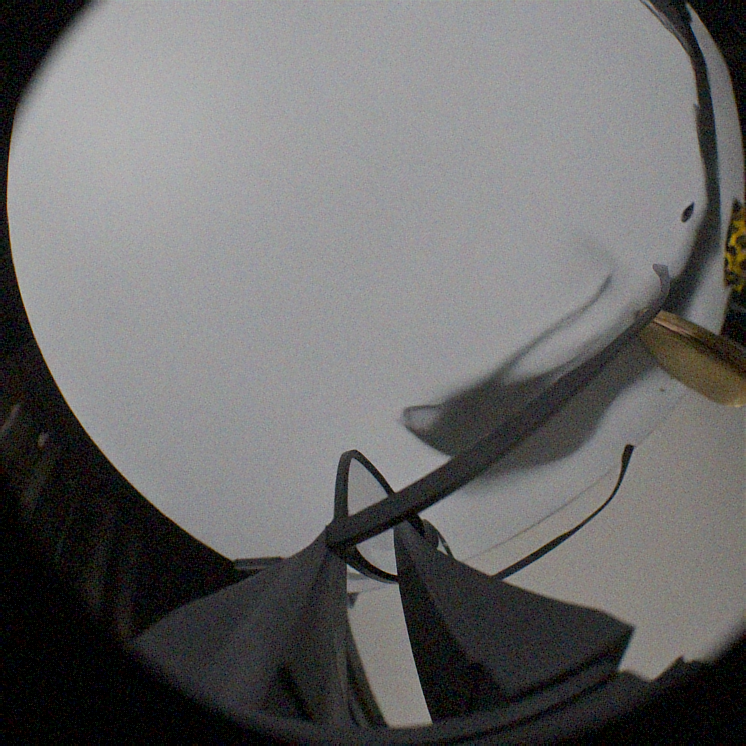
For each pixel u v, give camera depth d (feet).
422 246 0.358
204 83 0.176
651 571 0.588
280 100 0.227
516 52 0.284
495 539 0.987
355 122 0.270
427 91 0.279
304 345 0.349
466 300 0.413
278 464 0.405
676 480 1.003
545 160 0.371
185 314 0.272
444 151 0.319
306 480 0.441
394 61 0.249
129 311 0.231
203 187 0.231
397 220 0.334
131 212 0.195
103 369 0.225
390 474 0.508
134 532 0.621
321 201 0.293
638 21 0.292
